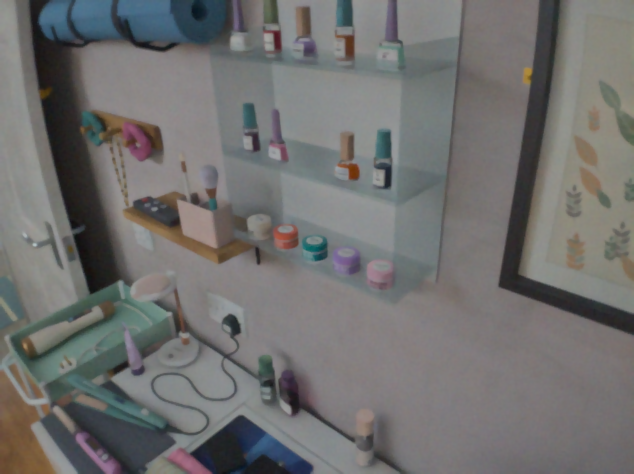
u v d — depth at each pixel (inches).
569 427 27.96
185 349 51.72
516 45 22.17
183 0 30.02
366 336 36.70
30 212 59.27
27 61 45.07
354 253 28.83
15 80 47.34
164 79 41.12
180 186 45.92
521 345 28.12
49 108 60.24
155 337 53.22
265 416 44.48
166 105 42.37
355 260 28.49
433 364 33.26
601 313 23.05
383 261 27.96
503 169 24.87
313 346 41.71
